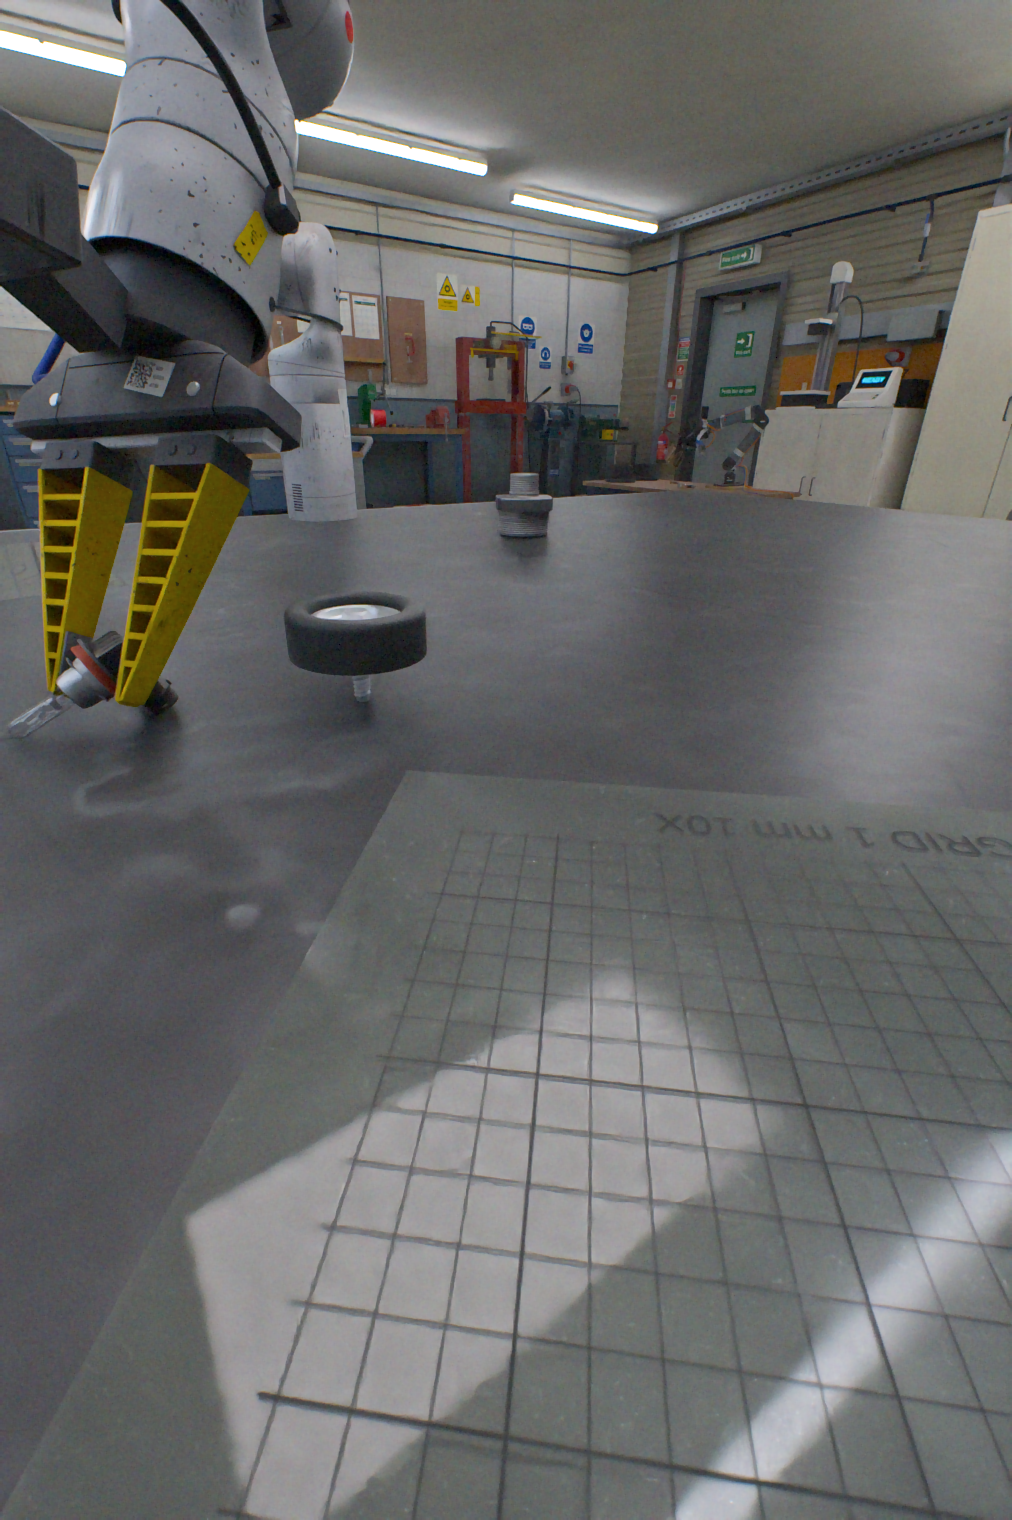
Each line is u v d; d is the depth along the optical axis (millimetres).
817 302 5062
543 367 6429
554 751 251
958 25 3008
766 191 5001
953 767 242
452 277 5658
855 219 4714
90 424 267
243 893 173
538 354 6351
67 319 235
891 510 1033
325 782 228
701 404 6361
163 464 253
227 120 255
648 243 6146
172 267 248
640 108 3815
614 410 7061
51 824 202
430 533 765
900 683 322
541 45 3197
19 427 281
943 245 4297
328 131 3913
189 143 248
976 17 2949
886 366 4739
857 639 390
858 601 477
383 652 260
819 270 4995
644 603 466
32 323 4349
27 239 192
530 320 6177
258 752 248
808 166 4627
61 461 273
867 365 4846
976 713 289
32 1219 102
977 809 215
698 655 360
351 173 4836
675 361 6283
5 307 4252
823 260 4962
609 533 778
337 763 241
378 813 210
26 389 4460
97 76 3522
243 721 274
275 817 207
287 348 765
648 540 731
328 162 4639
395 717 279
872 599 483
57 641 272
